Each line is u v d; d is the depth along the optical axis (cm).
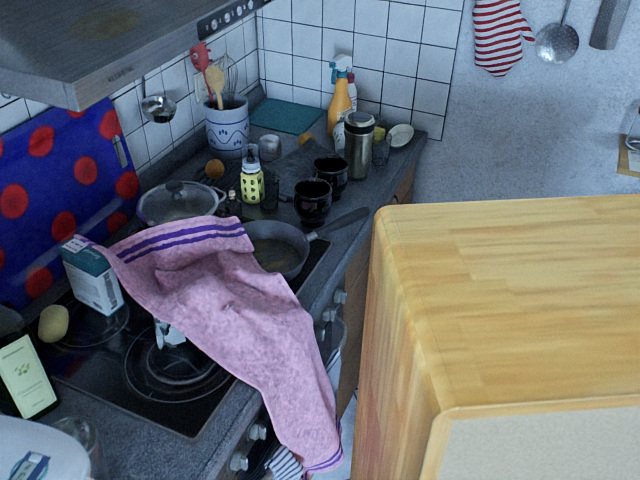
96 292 111.9
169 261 122.9
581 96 154.3
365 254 155.0
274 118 183.9
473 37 157.2
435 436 63.1
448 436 63.3
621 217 86.9
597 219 86.4
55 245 124.4
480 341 67.4
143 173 149.8
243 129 159.9
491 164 176.6
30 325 113.5
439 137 178.2
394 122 181.6
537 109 161.1
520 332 68.5
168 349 109.1
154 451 93.1
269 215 143.7
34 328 112.9
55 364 106.0
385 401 87.9
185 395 101.1
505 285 74.9
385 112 180.9
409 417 72.4
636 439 69.7
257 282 117.4
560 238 82.7
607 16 139.8
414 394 69.1
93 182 131.3
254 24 181.5
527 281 75.5
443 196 190.3
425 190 191.9
